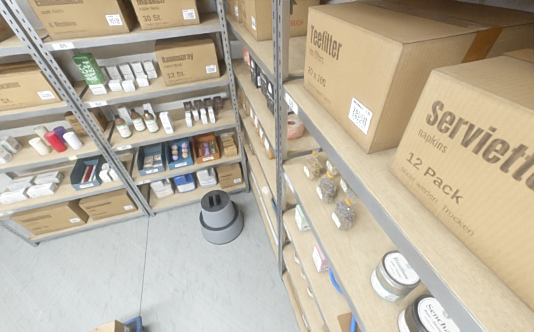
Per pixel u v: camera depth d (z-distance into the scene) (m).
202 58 1.632
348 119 0.538
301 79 0.794
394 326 0.571
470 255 0.330
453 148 0.322
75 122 1.858
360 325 0.595
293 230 1.206
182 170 2.168
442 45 0.367
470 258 0.327
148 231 2.305
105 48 1.762
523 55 0.337
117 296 1.875
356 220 0.795
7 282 2.008
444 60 0.388
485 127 0.279
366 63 0.434
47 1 1.237
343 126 0.566
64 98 1.498
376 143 0.481
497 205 0.286
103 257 2.126
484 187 0.295
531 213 0.257
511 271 0.289
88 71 1.526
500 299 0.290
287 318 1.708
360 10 0.535
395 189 0.424
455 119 0.309
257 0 1.034
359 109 0.486
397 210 0.391
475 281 0.306
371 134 0.468
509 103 0.252
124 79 1.808
